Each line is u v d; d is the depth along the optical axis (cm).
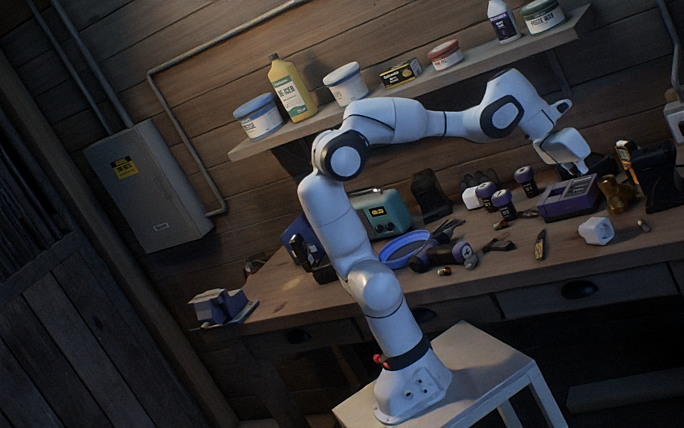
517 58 238.4
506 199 248.7
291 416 307.7
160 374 399.2
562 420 213.3
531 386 210.5
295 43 294.8
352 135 195.7
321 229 202.9
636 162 210.8
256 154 329.1
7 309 348.4
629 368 270.6
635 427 245.1
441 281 238.3
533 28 236.6
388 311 204.9
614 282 216.6
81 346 370.6
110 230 388.6
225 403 418.3
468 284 231.4
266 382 301.9
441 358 230.2
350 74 272.9
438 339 240.4
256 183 336.8
